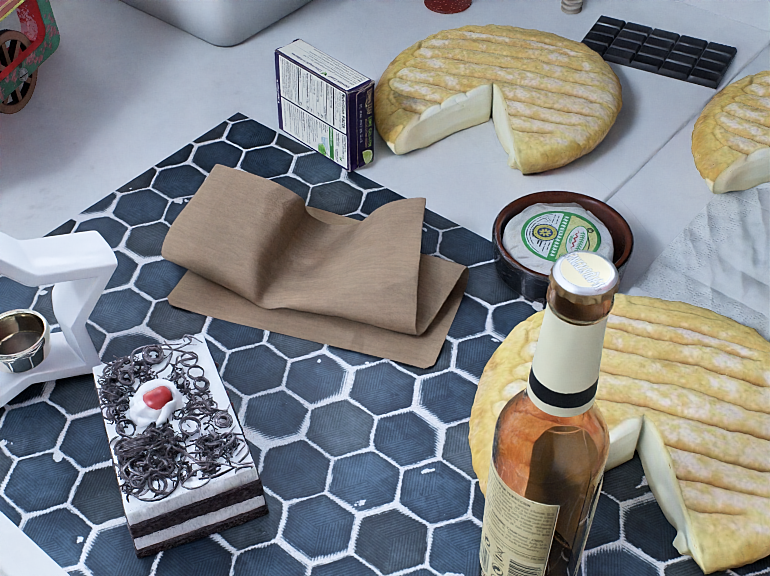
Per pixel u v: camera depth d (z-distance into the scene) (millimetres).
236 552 538
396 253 654
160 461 527
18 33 816
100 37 921
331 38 910
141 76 873
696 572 523
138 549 532
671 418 554
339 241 695
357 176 765
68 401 615
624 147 784
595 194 744
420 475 570
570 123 759
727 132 743
